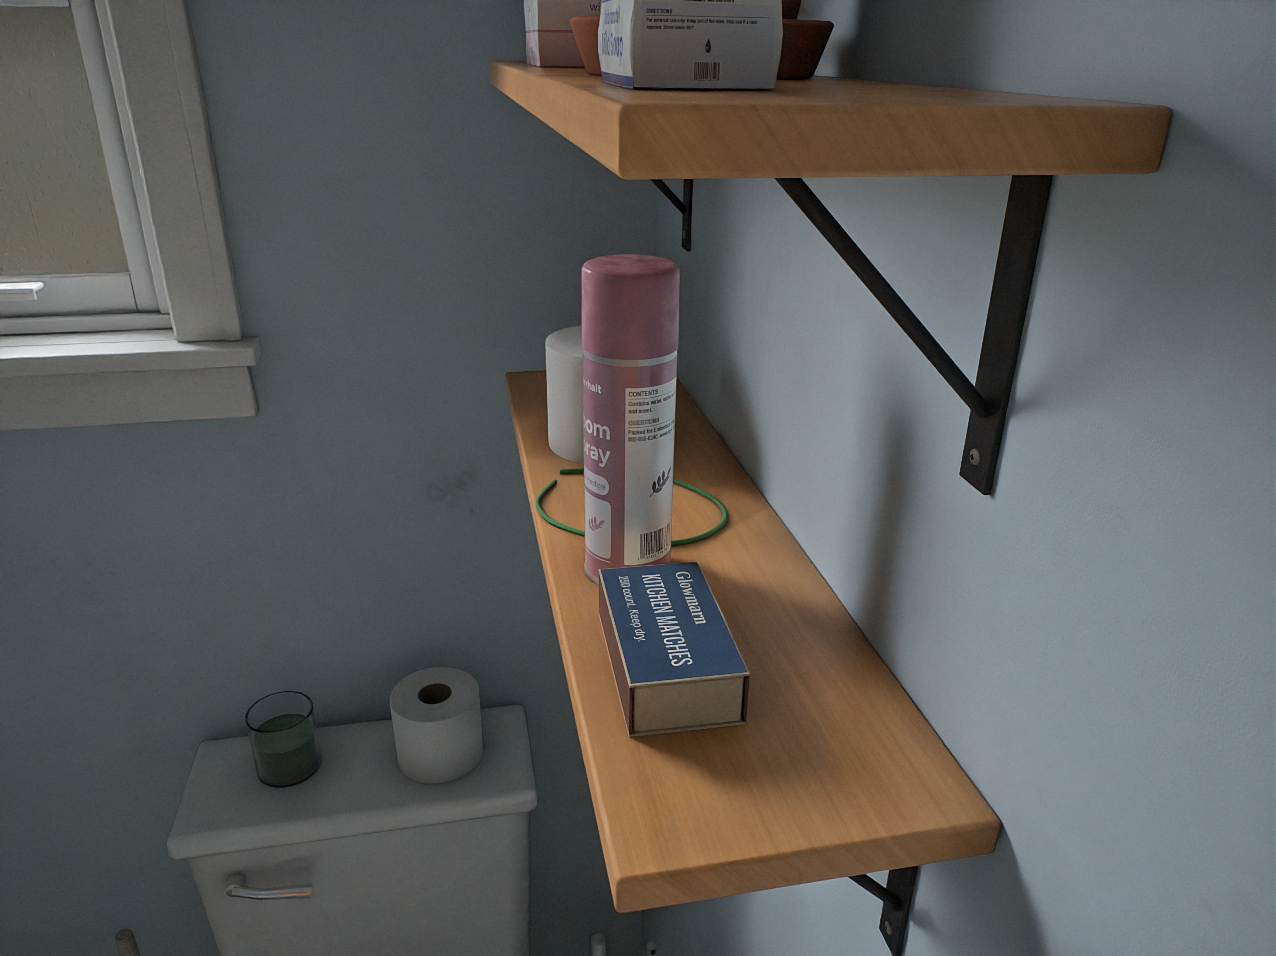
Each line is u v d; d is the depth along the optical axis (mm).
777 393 720
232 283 1009
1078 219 363
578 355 783
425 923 1230
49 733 1214
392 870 1175
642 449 587
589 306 559
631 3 345
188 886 1365
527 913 1282
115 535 1119
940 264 467
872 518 567
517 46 983
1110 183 344
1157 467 331
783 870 429
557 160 1039
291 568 1184
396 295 1066
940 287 469
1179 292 315
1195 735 322
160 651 1196
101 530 1113
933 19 457
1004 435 423
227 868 1119
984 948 473
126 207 1025
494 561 1238
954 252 453
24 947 1352
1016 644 425
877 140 294
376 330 1079
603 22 407
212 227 979
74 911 1343
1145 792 349
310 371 1083
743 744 493
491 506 1203
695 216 918
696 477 798
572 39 666
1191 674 322
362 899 1187
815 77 549
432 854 1176
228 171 978
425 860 1178
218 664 1221
